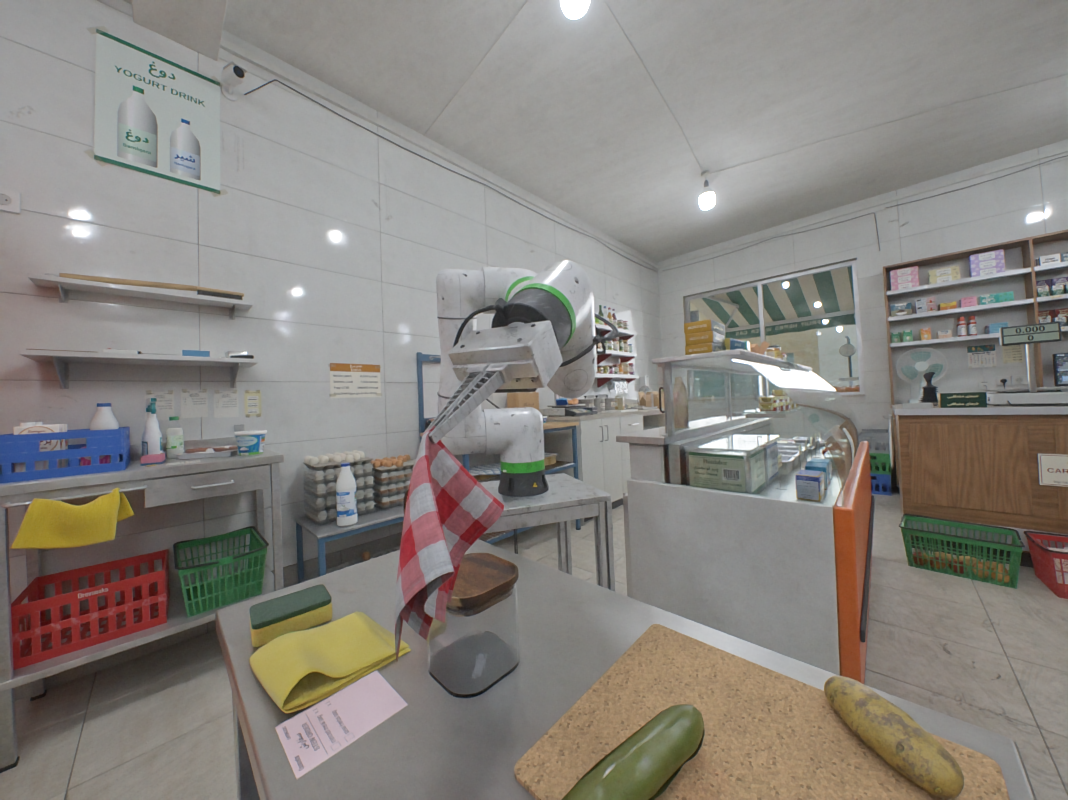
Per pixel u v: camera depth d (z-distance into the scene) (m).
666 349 5.363
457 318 0.938
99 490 1.205
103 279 1.455
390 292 2.441
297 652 0.420
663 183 3.412
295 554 1.981
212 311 1.776
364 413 2.285
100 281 1.452
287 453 1.978
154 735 1.158
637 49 2.066
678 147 2.917
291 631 0.493
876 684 1.249
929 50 2.111
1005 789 0.259
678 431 1.589
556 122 2.602
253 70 1.933
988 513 2.052
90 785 0.997
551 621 0.505
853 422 3.912
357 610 0.551
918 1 1.832
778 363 1.749
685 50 2.081
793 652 1.160
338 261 2.211
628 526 1.611
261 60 1.940
